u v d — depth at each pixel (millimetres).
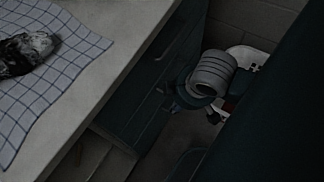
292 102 109
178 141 1309
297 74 114
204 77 407
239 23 1271
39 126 456
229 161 100
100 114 538
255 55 1208
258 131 104
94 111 474
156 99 877
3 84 497
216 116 534
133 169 1271
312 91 110
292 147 101
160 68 745
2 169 428
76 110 463
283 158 100
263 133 104
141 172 1262
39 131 452
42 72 503
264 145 102
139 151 1041
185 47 878
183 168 1008
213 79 403
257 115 107
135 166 1276
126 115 684
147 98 777
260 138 103
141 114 805
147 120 910
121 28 535
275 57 119
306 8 129
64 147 446
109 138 713
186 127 1337
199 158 1019
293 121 105
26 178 421
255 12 1158
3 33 550
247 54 1231
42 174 430
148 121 930
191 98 511
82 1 574
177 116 1367
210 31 1457
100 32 534
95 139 858
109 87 480
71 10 565
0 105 479
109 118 591
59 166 832
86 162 829
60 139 442
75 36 534
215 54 421
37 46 481
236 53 1238
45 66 508
